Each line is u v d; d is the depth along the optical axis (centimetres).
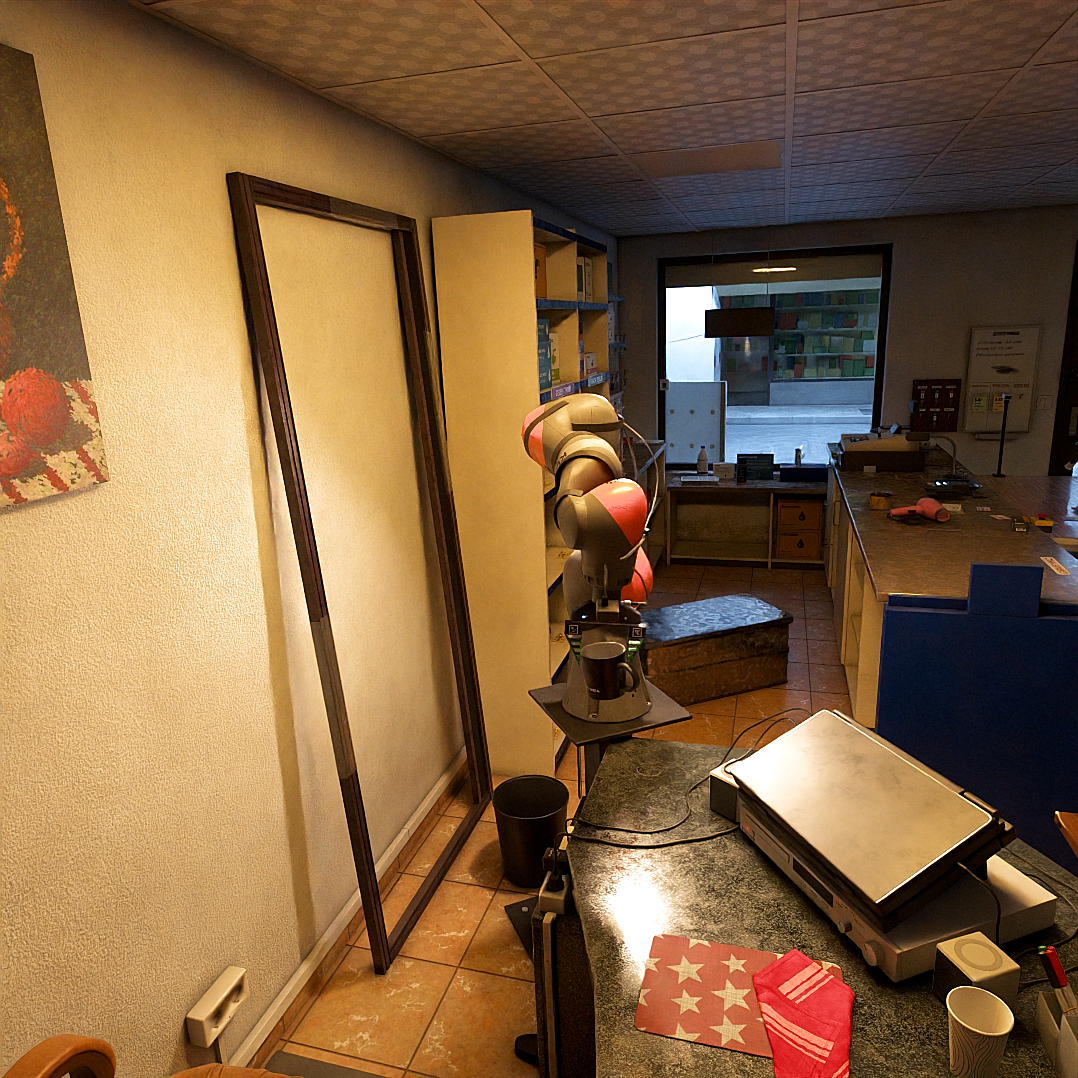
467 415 287.9
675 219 498.3
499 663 310.5
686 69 202.6
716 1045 115.6
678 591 535.6
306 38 170.7
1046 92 238.7
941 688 240.4
